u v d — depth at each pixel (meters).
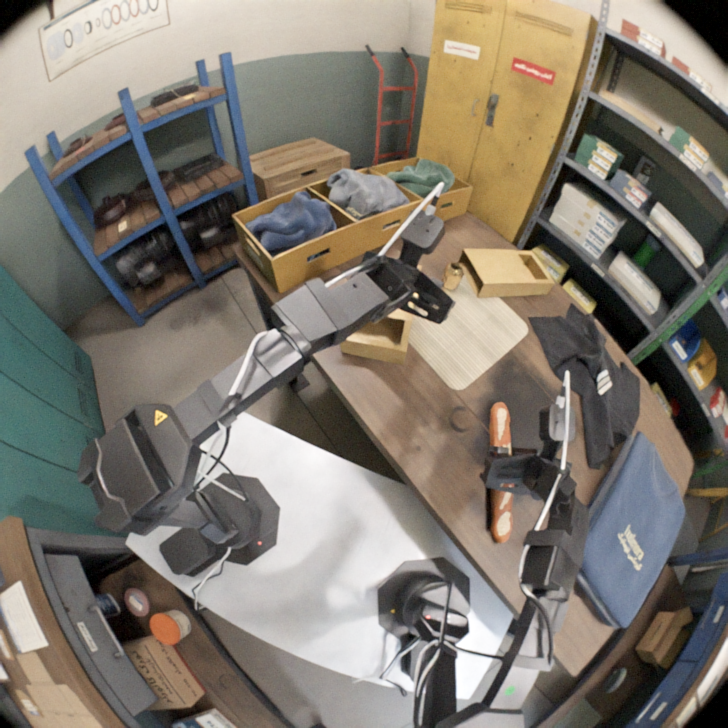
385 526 0.597
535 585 0.210
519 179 1.253
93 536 0.580
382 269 0.360
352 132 1.947
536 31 0.512
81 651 0.249
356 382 0.549
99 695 0.180
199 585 0.507
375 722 0.681
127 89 0.581
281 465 0.657
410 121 1.829
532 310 0.640
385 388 0.544
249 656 0.843
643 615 0.612
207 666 0.656
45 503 0.558
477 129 1.232
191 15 0.595
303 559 0.562
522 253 0.673
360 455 1.277
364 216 0.693
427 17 1.028
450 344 0.586
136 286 1.578
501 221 1.536
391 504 0.619
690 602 0.540
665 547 0.308
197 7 0.561
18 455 0.529
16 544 0.279
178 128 1.215
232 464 0.654
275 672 0.813
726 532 0.610
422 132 1.546
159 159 1.302
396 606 0.506
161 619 0.657
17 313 0.745
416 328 0.602
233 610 0.496
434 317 0.407
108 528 0.189
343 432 1.324
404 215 0.678
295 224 0.576
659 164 0.693
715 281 0.547
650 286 1.028
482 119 1.159
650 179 0.804
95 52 0.445
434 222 0.335
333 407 1.377
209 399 0.257
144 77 0.798
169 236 1.517
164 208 1.167
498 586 0.379
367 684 0.795
